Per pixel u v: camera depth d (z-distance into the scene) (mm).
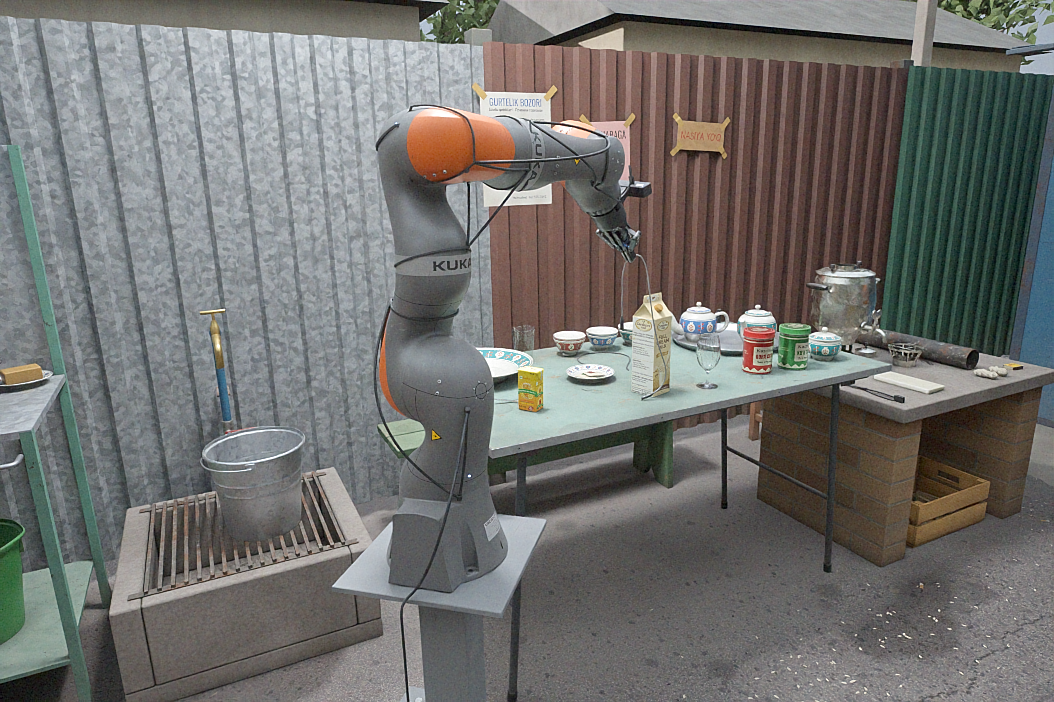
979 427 2596
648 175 2942
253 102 2191
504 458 2618
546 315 2869
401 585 1250
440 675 1385
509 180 1249
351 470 2625
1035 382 2400
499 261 2699
